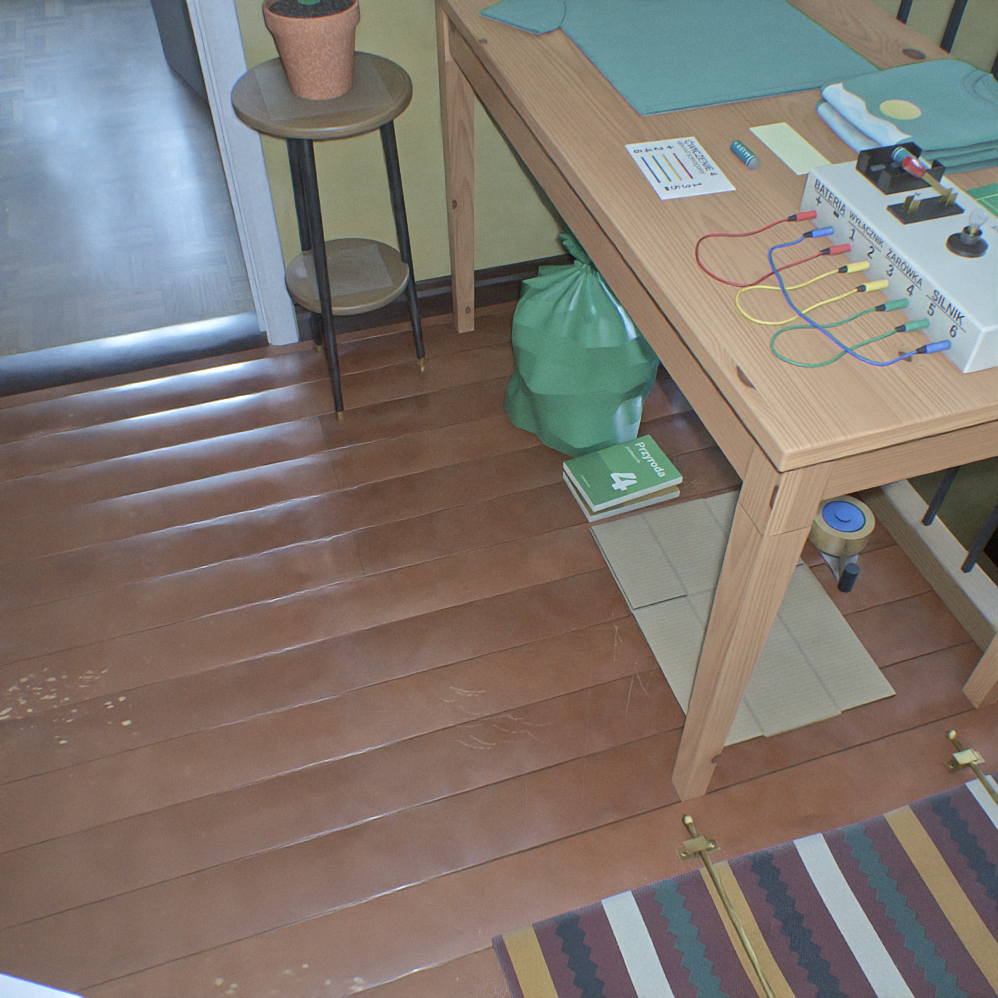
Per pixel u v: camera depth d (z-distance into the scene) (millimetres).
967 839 1360
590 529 1762
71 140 2771
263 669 1565
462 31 1454
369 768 1446
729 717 1246
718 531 1753
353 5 1497
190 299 2249
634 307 1157
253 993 1235
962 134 1116
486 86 1530
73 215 2498
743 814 1397
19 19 3365
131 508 1804
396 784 1429
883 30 1413
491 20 1440
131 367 2076
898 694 1531
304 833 1379
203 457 1895
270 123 1519
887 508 1745
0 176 2634
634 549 1725
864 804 1407
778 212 1075
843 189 1008
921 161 1047
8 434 1940
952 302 877
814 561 1715
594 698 1527
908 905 1302
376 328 2174
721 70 1312
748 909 1295
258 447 1914
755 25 1415
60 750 1467
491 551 1732
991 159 1130
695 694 1248
